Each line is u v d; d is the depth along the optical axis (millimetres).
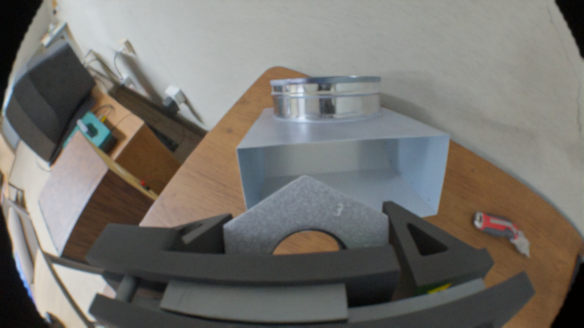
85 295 851
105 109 766
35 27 1083
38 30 1227
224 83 698
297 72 465
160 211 333
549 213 296
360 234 87
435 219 318
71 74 643
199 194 347
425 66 325
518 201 318
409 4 258
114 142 666
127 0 541
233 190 349
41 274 290
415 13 264
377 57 365
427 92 362
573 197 249
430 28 269
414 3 252
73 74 654
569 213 278
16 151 1421
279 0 360
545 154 270
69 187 341
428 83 347
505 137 318
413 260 68
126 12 607
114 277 53
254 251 86
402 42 315
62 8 893
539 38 158
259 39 469
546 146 259
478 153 388
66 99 665
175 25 559
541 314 191
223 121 411
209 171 365
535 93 221
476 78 282
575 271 177
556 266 234
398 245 79
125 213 441
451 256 66
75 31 1136
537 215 299
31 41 1173
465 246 68
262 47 486
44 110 541
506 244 285
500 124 308
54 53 507
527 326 193
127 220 453
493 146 351
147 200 499
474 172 351
